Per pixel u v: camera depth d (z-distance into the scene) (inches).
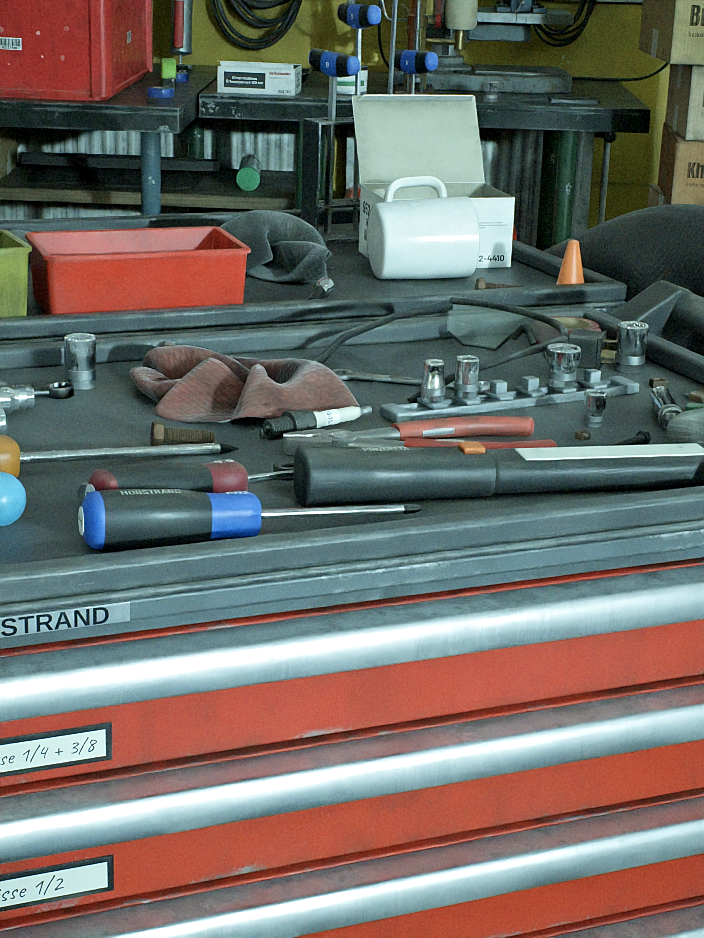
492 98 148.58
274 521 39.21
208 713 37.60
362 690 38.96
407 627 37.63
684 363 52.43
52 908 37.61
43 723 36.15
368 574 37.25
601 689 41.63
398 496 40.35
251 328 59.20
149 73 163.48
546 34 170.20
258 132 173.51
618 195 177.21
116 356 52.06
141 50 156.15
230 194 155.19
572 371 49.31
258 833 39.08
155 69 167.50
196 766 37.82
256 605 37.23
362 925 41.02
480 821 41.43
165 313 57.87
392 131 72.40
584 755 40.53
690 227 65.57
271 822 39.12
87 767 36.87
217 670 36.02
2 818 35.46
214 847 38.74
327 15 172.77
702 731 41.71
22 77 139.16
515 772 41.38
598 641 41.12
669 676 42.29
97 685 35.05
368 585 37.33
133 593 35.07
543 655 40.62
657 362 53.89
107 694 35.21
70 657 35.37
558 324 52.02
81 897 37.81
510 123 147.47
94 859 37.57
